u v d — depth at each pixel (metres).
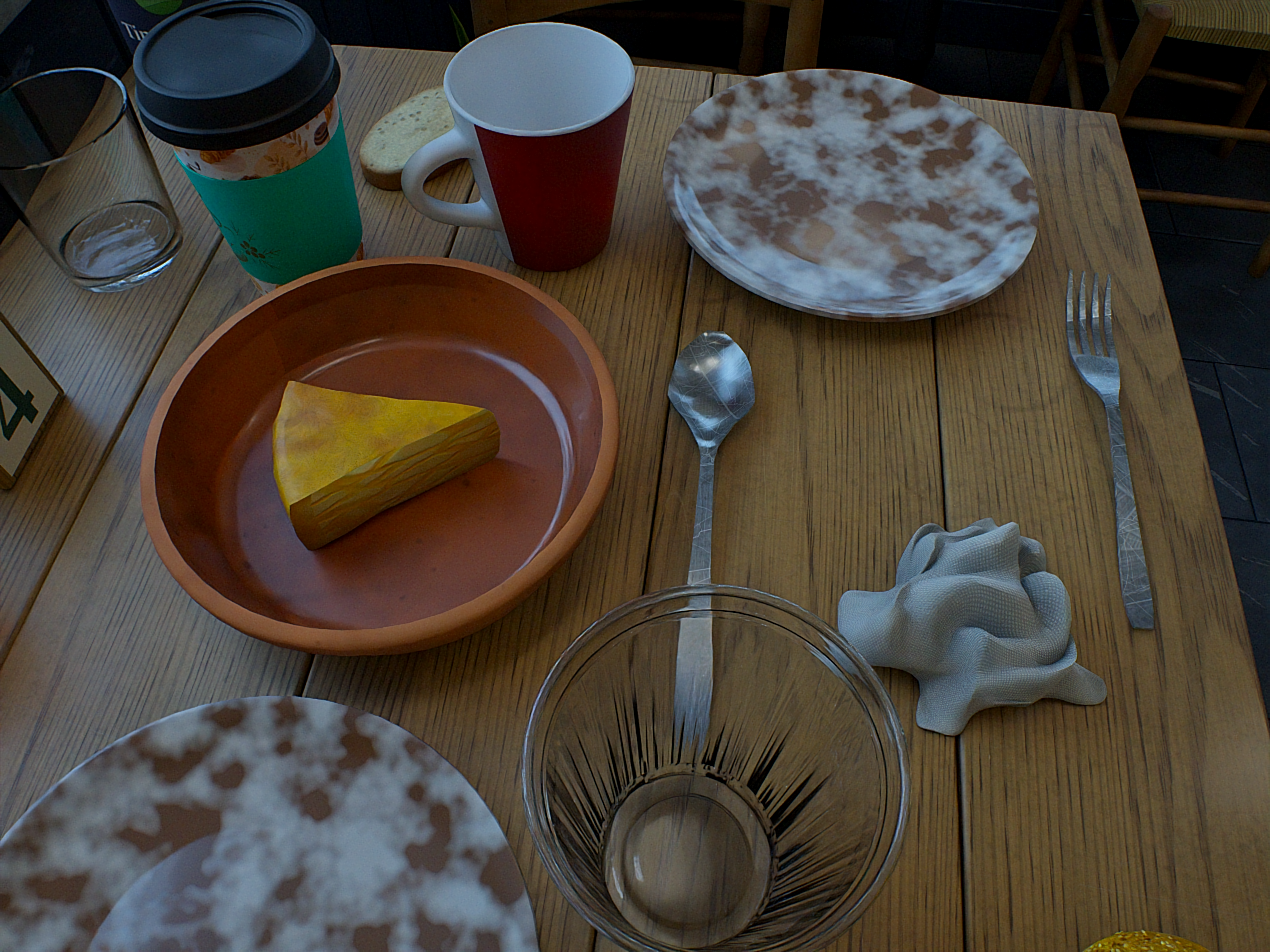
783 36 1.919
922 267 0.482
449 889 0.314
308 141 0.400
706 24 1.943
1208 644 0.379
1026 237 0.480
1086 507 0.416
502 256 0.500
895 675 0.373
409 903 0.314
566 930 0.320
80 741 0.354
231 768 0.336
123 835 0.323
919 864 0.333
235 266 0.496
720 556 0.402
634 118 0.567
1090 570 0.399
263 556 0.391
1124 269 0.500
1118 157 0.553
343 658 0.374
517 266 0.496
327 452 0.375
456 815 0.323
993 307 0.483
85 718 0.359
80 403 0.445
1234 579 0.397
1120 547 0.401
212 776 0.334
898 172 0.526
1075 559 0.402
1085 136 0.564
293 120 0.383
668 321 0.475
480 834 0.318
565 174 0.428
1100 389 0.443
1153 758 0.353
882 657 0.352
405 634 0.329
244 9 0.404
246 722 0.340
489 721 0.361
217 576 0.364
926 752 0.355
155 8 0.487
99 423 0.439
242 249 0.444
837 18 1.899
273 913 0.312
